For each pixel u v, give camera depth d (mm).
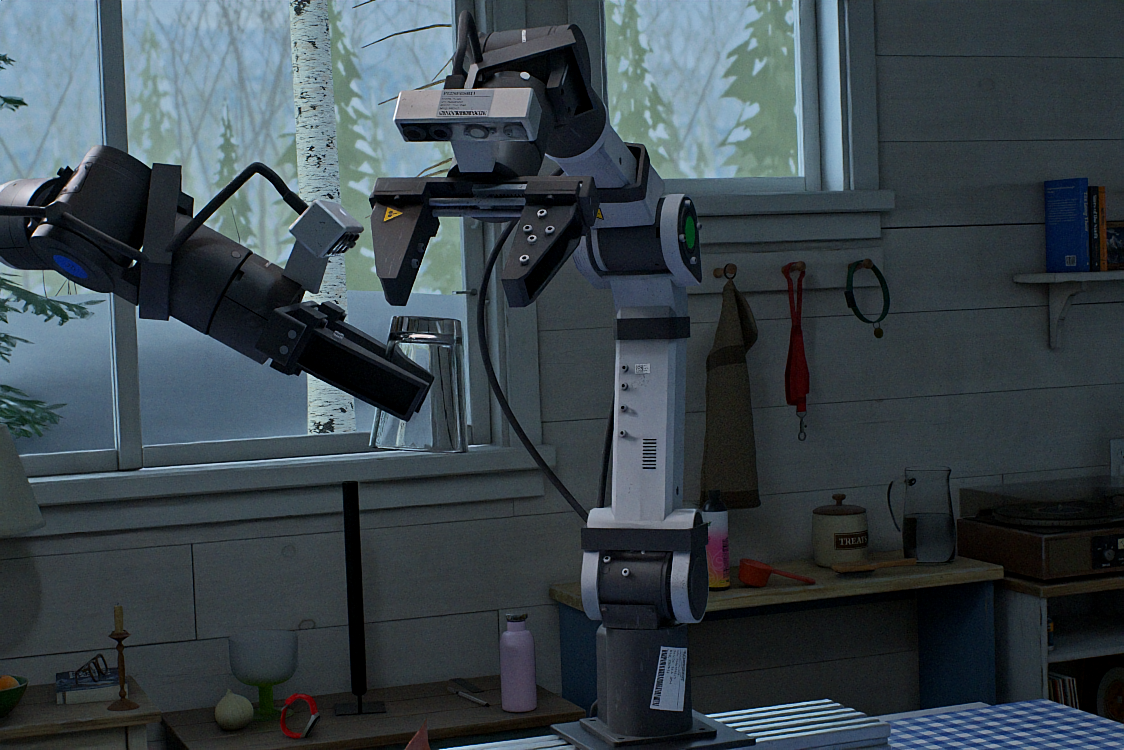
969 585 4323
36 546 3846
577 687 4134
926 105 4536
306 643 4050
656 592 1563
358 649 3858
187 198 1170
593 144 1433
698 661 4376
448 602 4160
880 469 4527
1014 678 4331
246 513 3978
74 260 1146
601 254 1572
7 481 3564
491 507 4185
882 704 4550
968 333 4599
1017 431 4658
